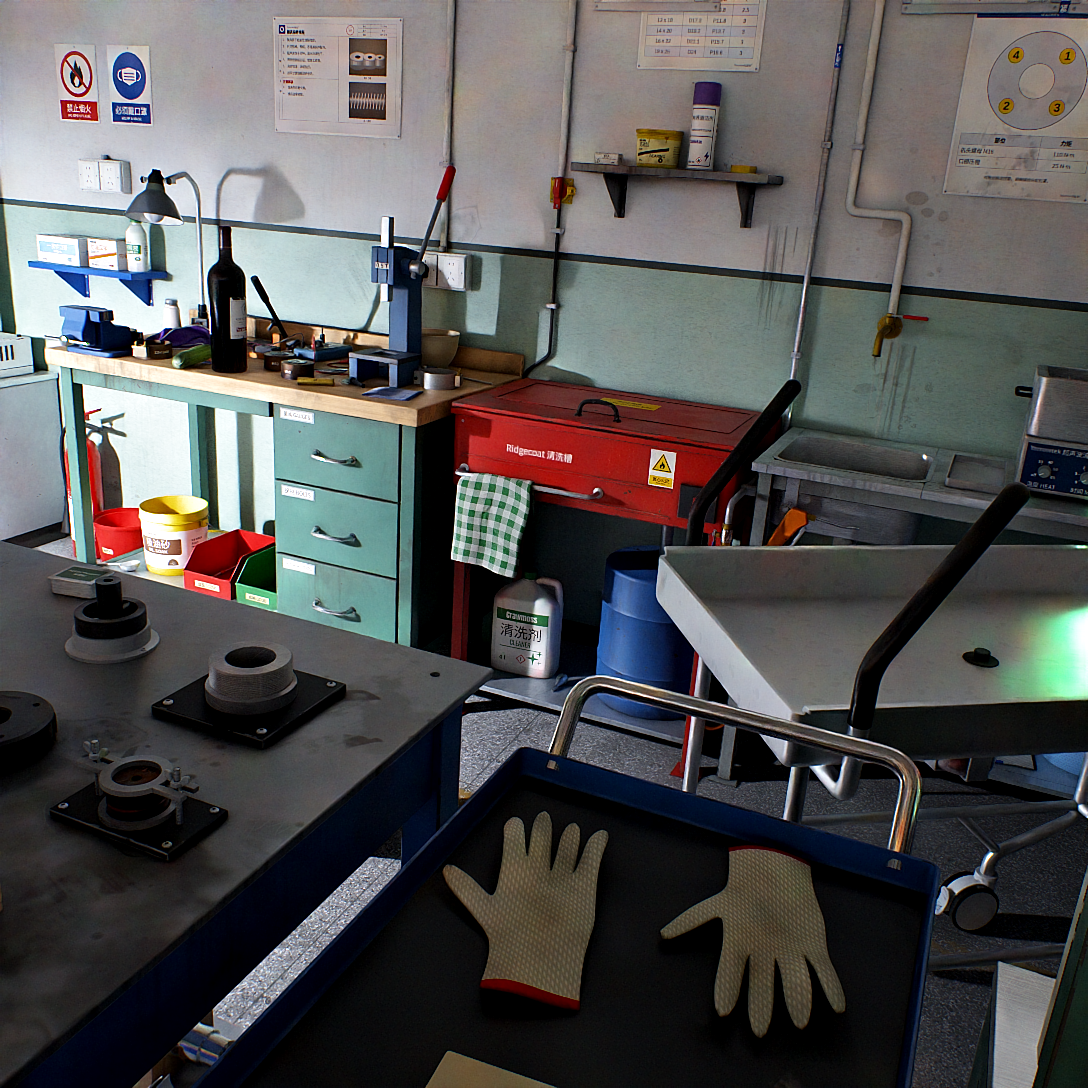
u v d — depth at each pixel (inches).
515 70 109.55
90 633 45.46
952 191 96.10
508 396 105.92
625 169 101.10
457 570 107.67
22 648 46.29
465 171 114.88
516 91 110.12
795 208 102.19
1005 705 53.47
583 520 120.84
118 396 144.38
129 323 139.99
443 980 33.41
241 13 120.56
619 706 106.74
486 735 108.35
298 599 112.03
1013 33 90.85
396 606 107.14
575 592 123.89
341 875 40.99
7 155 140.49
